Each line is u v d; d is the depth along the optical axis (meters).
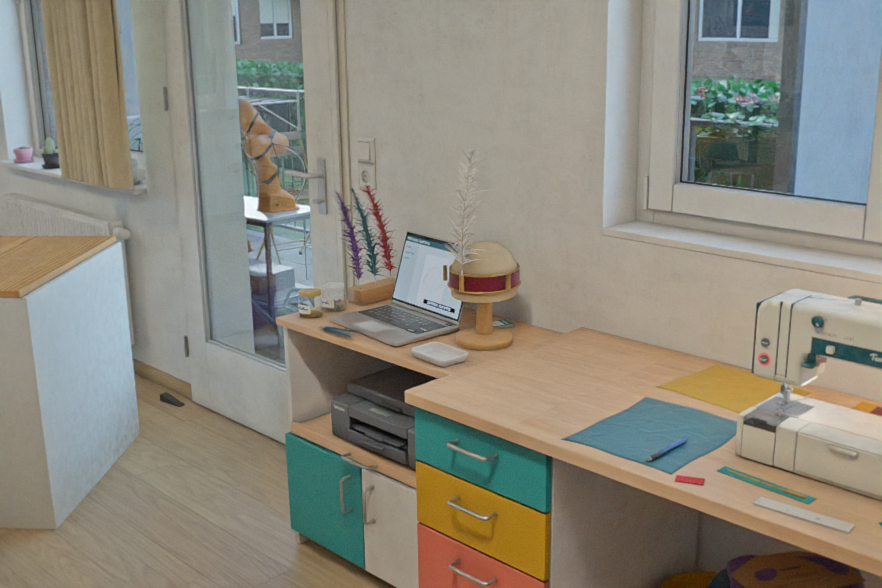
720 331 2.378
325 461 2.854
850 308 1.734
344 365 3.074
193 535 3.133
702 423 2.026
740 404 2.120
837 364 2.185
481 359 2.513
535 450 1.980
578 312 2.673
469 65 2.771
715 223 2.488
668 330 2.482
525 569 2.093
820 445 1.742
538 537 2.047
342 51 3.117
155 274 4.264
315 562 2.971
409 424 2.670
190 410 4.133
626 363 2.380
